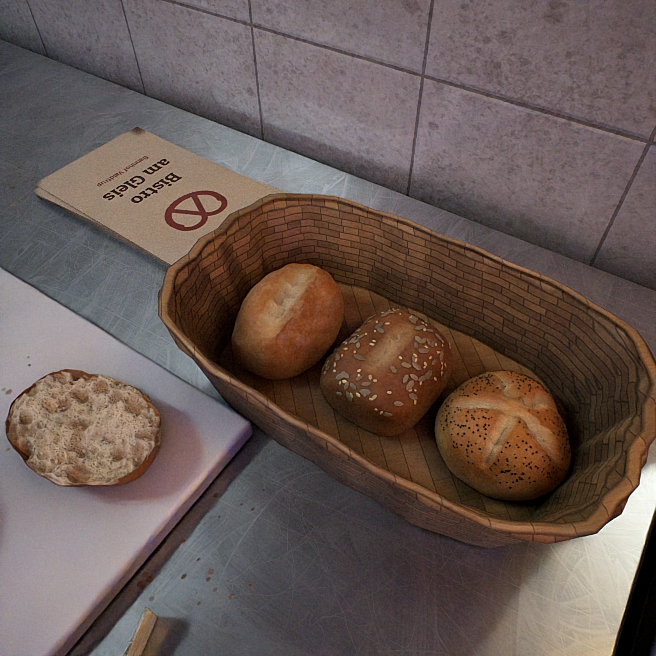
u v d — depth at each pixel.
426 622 0.337
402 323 0.417
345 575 0.354
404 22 0.500
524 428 0.357
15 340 0.454
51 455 0.358
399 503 0.345
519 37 0.454
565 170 0.504
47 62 0.802
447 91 0.519
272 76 0.624
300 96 0.620
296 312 0.420
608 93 0.444
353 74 0.564
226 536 0.370
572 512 0.304
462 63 0.494
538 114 0.485
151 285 0.518
